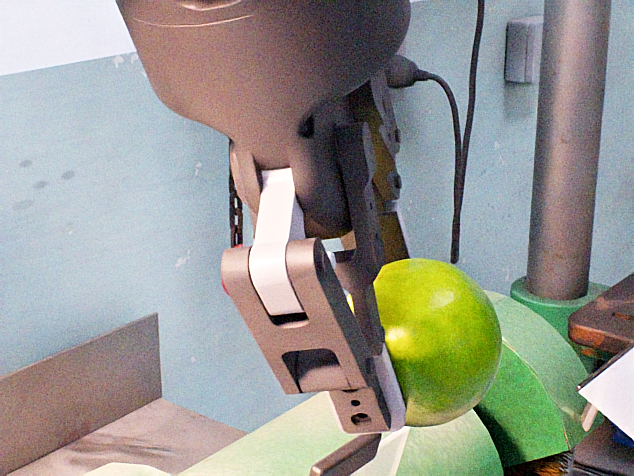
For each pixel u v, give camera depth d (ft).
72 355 3.288
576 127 3.964
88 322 3.466
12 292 3.211
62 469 3.212
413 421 1.225
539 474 2.414
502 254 5.573
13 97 3.082
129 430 3.429
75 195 3.325
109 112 3.366
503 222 5.515
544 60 3.973
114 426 3.452
